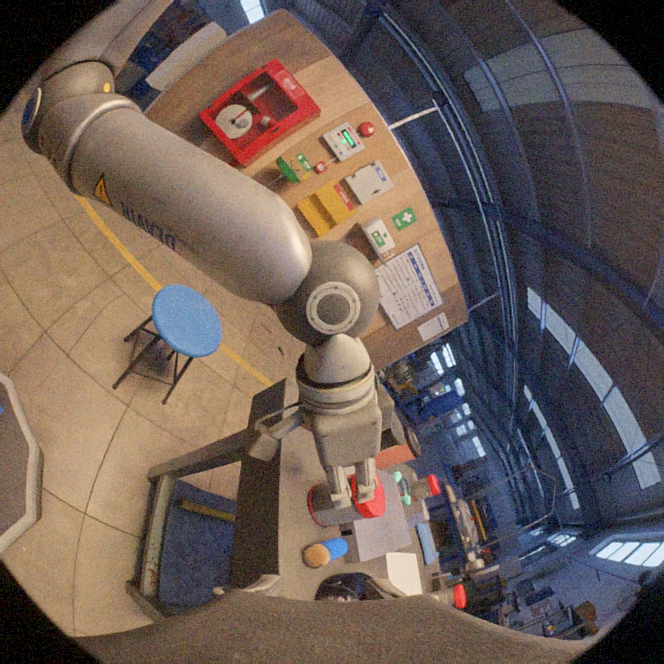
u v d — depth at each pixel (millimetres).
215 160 98
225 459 473
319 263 122
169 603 253
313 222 2068
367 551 280
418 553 469
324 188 1877
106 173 68
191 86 1028
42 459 244
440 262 2432
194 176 88
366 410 168
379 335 2998
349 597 171
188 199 90
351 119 1488
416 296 2669
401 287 2579
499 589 1967
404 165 1778
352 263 127
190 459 517
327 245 130
